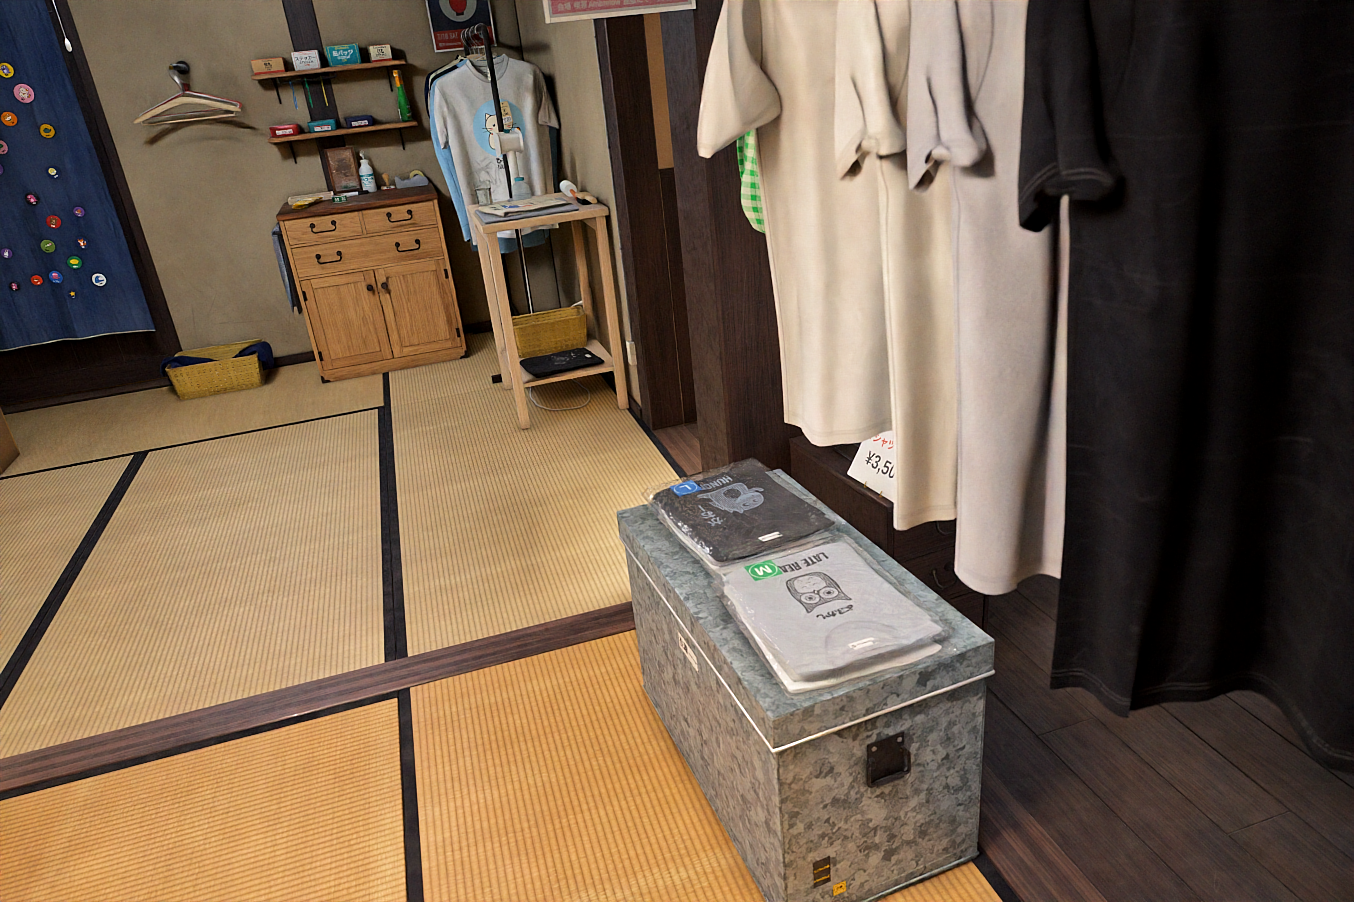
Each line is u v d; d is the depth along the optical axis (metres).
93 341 4.490
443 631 2.337
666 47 1.980
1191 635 0.803
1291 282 0.678
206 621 2.491
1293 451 0.741
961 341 0.897
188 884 1.673
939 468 1.101
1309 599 0.756
